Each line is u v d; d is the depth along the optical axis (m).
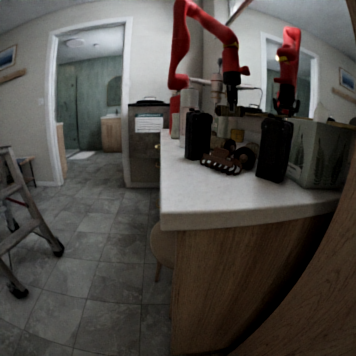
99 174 2.524
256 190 0.258
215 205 0.214
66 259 0.949
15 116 1.646
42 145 1.837
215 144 0.484
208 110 1.587
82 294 0.728
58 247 0.927
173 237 0.607
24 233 0.732
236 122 0.818
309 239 0.255
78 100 3.789
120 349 0.477
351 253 0.133
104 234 1.252
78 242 1.127
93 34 2.187
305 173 0.260
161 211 0.201
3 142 1.738
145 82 1.709
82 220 1.397
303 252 0.267
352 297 0.108
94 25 1.385
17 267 0.761
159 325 0.619
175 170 0.341
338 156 0.238
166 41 1.550
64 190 1.941
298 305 0.204
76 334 0.498
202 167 0.364
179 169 0.347
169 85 0.801
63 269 0.865
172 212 0.200
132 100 1.769
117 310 0.676
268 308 0.350
